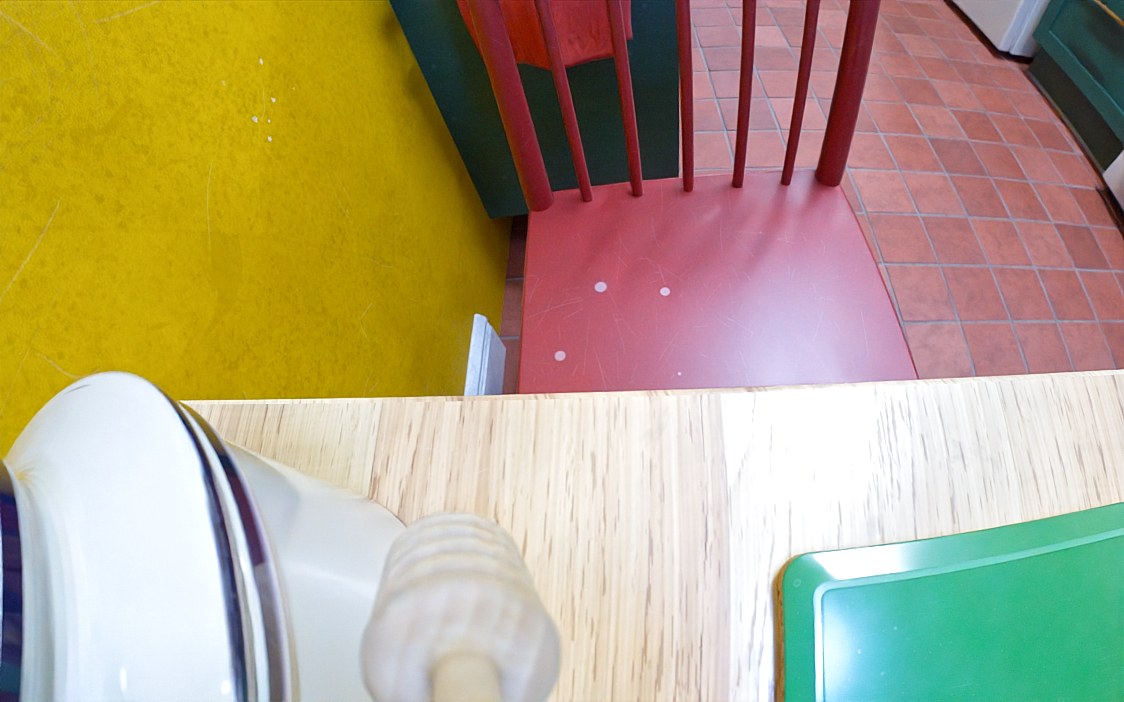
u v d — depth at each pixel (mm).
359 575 91
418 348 674
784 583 108
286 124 388
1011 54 1158
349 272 507
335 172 472
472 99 720
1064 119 1014
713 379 455
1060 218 894
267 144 366
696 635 112
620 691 110
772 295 478
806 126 1155
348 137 492
